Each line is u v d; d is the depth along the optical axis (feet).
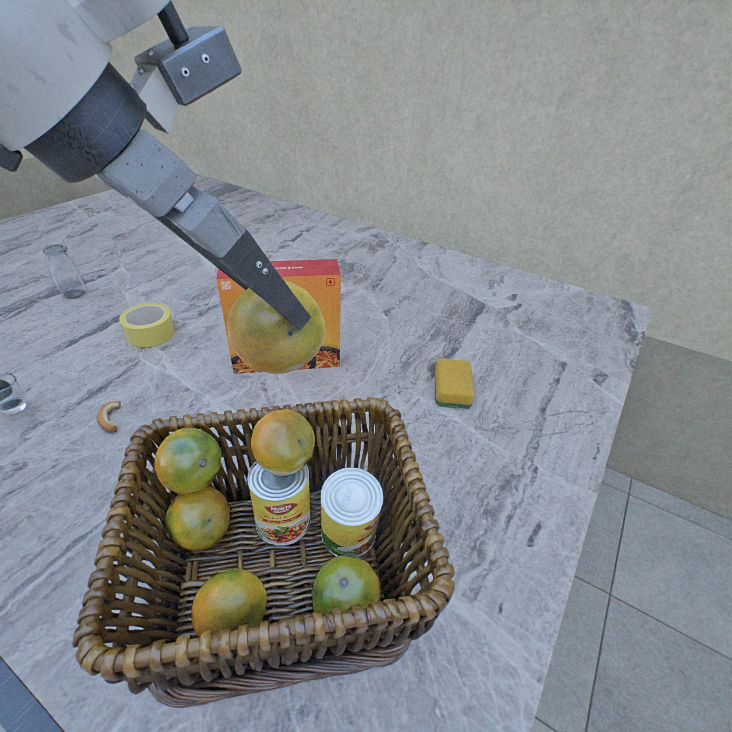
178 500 1.881
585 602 4.253
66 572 1.972
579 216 4.201
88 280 3.829
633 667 3.869
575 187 4.096
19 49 0.634
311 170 5.481
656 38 3.343
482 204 4.609
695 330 4.198
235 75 0.869
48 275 3.863
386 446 2.106
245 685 1.629
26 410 2.680
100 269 3.979
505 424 2.743
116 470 2.380
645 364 4.595
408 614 1.401
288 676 1.652
